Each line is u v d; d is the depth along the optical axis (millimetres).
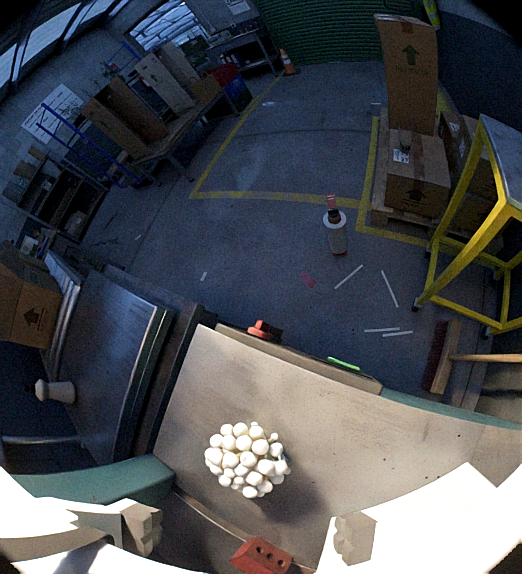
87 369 476
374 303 981
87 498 137
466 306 757
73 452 426
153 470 265
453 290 810
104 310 505
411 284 922
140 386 414
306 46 1790
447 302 663
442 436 162
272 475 185
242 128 1954
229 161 1807
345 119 1428
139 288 585
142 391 422
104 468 210
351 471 196
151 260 1799
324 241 1190
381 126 1096
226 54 2189
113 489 180
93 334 502
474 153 312
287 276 1220
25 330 567
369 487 177
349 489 187
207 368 324
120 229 2315
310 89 1799
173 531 239
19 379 530
